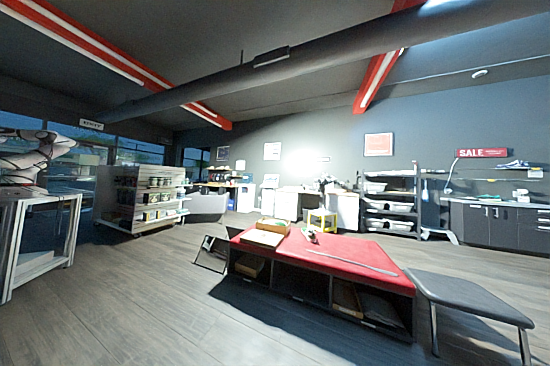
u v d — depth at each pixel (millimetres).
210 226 2309
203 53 1832
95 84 2558
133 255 1405
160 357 627
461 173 2217
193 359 624
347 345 699
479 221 1839
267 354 652
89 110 3276
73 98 3061
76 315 797
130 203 2149
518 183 1992
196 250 1544
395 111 2607
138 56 1916
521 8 891
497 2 881
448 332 779
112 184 2325
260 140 3671
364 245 1145
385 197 2565
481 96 2198
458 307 642
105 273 1139
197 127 4604
